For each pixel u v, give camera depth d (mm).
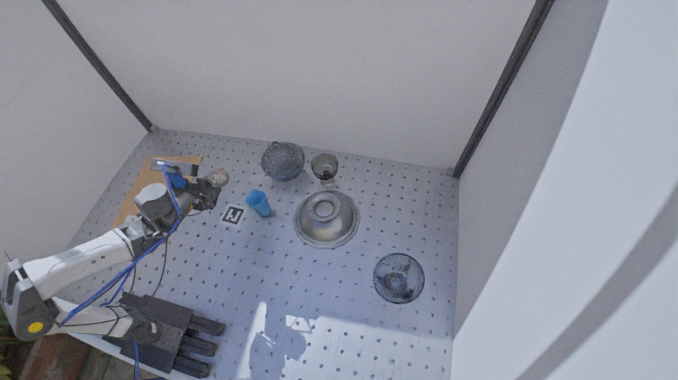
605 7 295
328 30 621
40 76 599
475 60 622
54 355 1025
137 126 1035
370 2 544
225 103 913
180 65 773
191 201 600
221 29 646
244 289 784
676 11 188
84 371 1184
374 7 553
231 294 774
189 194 598
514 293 466
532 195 465
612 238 265
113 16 613
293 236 879
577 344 284
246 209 921
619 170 268
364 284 811
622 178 262
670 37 198
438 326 757
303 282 805
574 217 340
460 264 823
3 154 545
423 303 789
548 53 456
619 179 266
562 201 373
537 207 442
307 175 1004
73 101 730
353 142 999
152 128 1077
